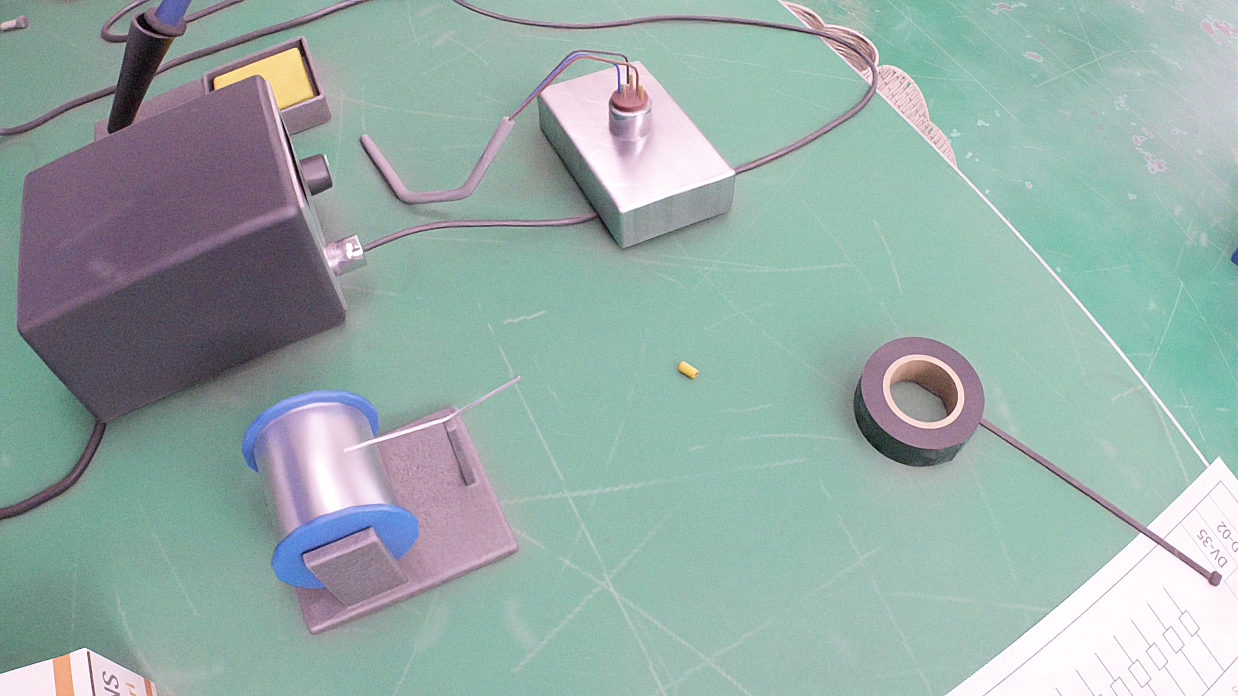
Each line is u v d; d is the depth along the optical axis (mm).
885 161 501
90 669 264
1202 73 1953
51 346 331
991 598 343
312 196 486
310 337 426
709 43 570
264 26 598
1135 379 409
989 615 339
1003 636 333
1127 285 1498
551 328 429
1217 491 367
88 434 390
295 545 291
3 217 487
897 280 447
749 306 436
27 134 539
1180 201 1643
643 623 342
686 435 393
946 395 397
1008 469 380
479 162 439
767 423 397
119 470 378
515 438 392
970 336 425
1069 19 2052
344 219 474
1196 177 1693
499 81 545
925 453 370
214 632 334
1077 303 438
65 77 579
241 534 362
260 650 330
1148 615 332
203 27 604
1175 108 1845
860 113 527
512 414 400
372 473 317
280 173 363
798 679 327
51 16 643
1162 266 1528
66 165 374
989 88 1840
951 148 1626
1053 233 1573
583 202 479
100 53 595
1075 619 334
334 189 489
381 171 488
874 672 327
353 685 324
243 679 322
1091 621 333
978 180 1655
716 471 382
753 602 346
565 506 373
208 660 326
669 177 442
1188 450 382
